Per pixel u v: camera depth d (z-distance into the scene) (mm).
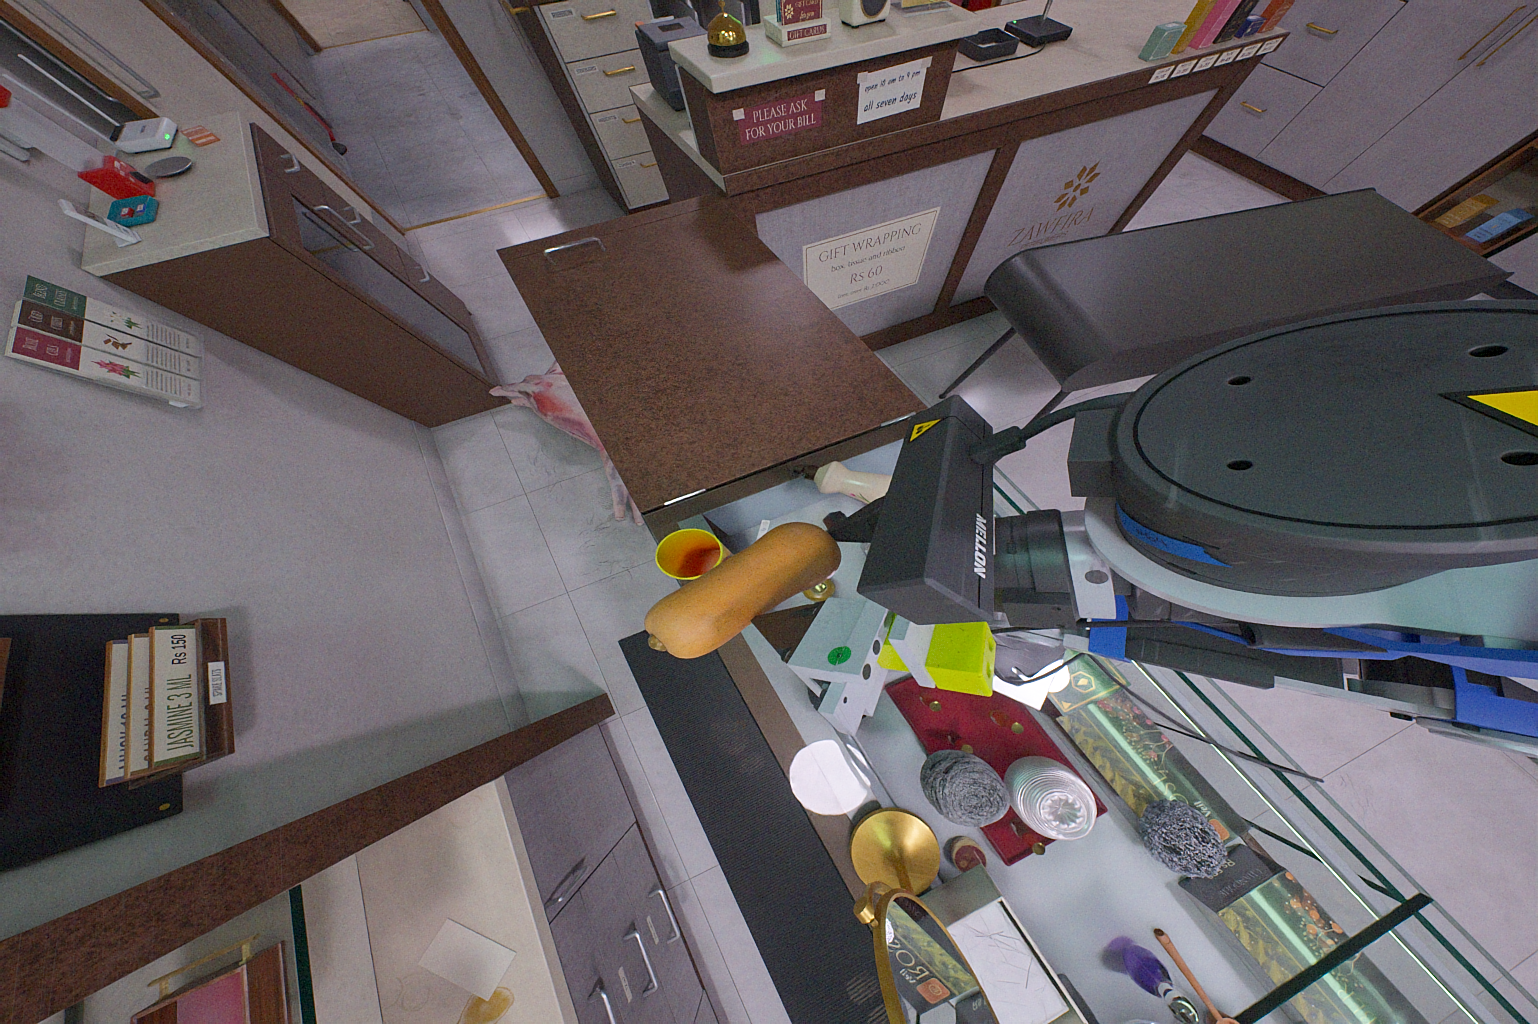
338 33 3402
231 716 615
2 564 582
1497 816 1099
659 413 677
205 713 593
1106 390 1711
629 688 1280
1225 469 65
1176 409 75
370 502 1216
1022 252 1000
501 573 1444
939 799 394
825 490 559
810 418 666
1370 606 79
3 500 616
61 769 520
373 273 1437
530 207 2336
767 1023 971
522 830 794
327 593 951
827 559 232
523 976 654
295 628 852
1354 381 62
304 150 1774
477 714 1108
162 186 1025
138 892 393
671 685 1277
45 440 694
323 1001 598
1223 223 1024
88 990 346
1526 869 1053
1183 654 276
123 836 538
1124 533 106
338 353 1283
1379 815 1106
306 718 780
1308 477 59
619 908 881
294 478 1049
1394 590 78
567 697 1273
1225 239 999
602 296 796
